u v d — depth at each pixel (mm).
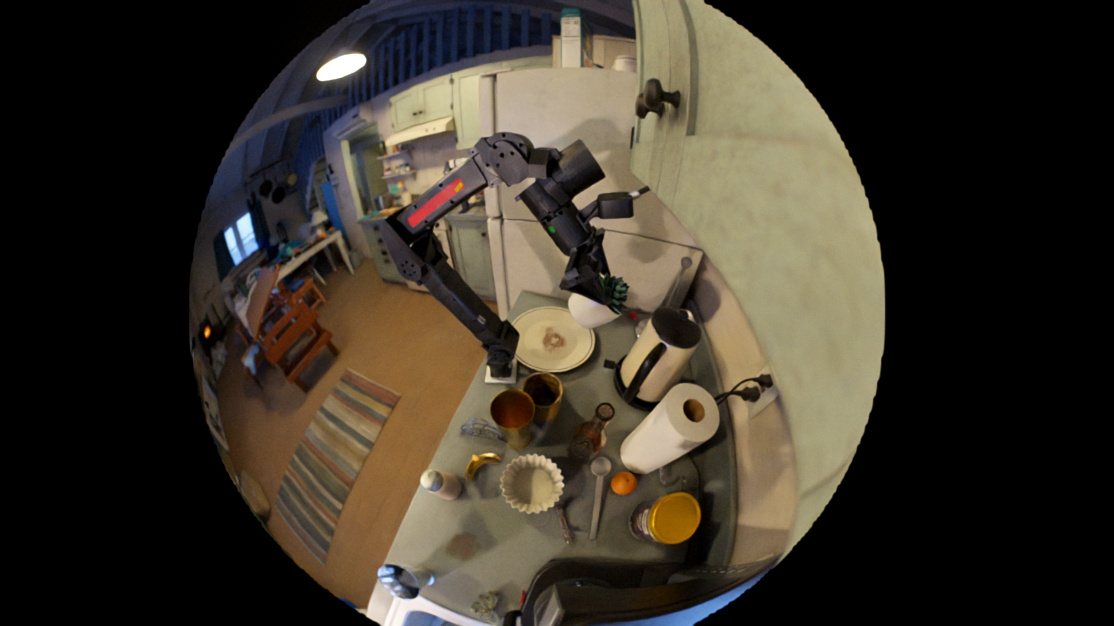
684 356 385
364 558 499
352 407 1297
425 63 1420
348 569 362
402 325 2009
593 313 355
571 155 232
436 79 1143
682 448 251
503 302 953
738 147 61
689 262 488
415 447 1162
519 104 462
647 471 354
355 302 2300
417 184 2185
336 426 1147
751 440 261
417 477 1016
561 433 461
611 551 255
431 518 300
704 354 516
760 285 57
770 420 230
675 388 296
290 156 1309
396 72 2805
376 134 2818
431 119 1403
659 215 562
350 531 614
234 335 1604
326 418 1174
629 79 347
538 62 986
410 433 1231
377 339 1856
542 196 269
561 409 507
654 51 168
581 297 364
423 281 398
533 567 240
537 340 669
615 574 196
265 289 943
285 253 2000
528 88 426
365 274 2818
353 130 1707
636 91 336
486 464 404
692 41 60
